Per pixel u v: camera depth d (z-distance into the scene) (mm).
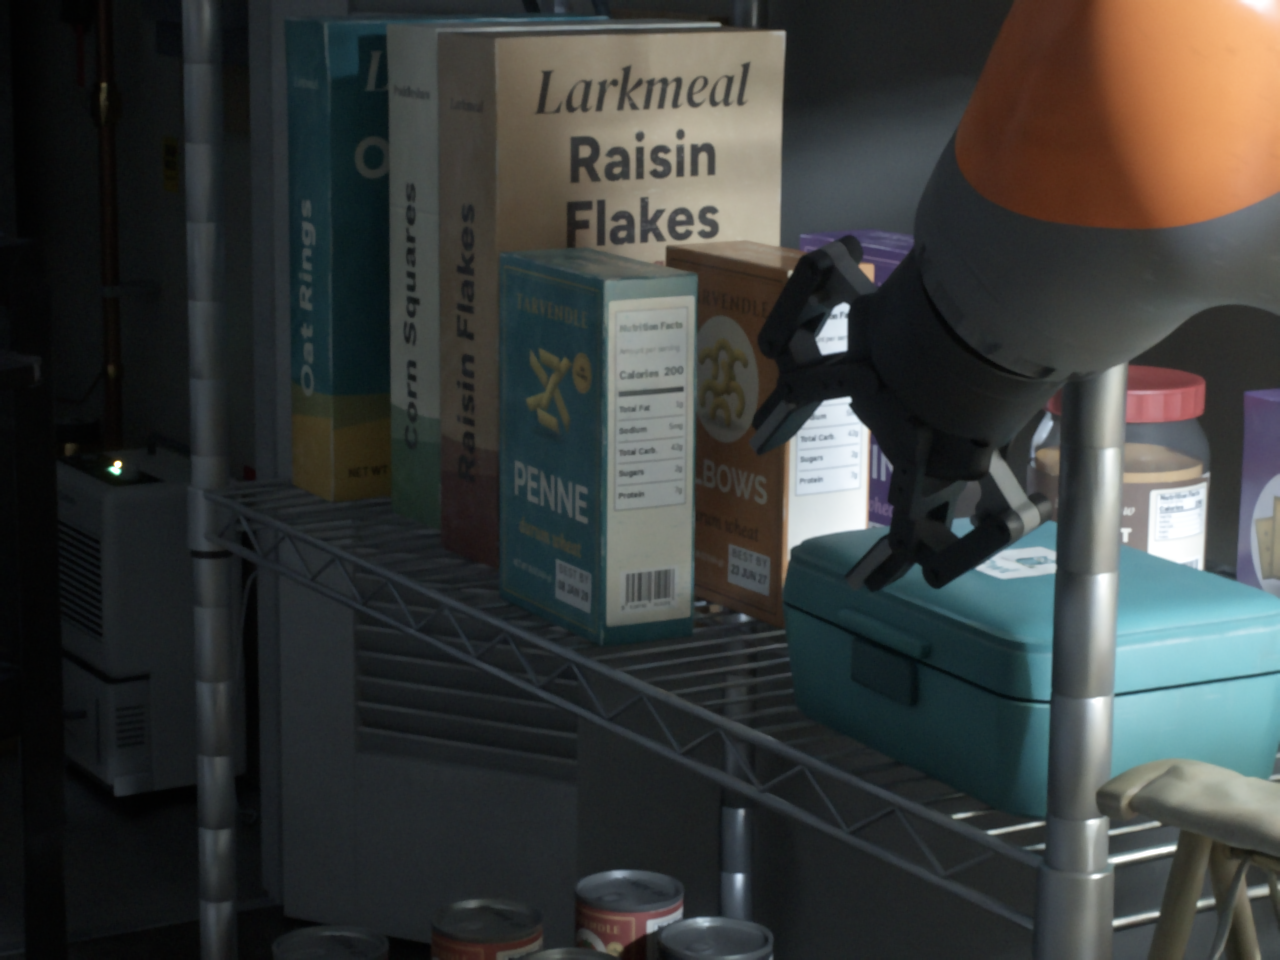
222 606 1942
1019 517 1116
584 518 1536
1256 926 1783
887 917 2115
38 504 2611
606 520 1518
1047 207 967
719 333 1598
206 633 1943
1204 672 1264
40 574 2623
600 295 1499
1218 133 913
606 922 2042
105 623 4360
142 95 4744
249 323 4464
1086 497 1159
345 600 1750
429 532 3787
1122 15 906
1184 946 1029
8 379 2507
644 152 1711
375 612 1718
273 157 3795
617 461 1515
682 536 1541
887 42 2020
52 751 2661
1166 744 1264
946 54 1965
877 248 1639
